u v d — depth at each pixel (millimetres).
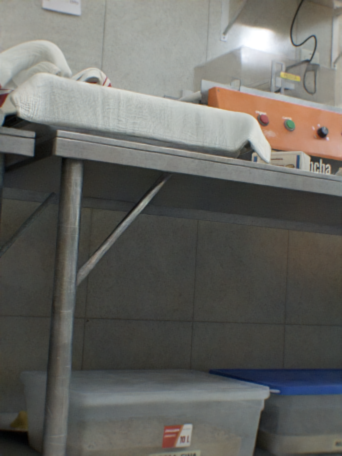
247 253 2166
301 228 2232
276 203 1810
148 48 2036
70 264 1165
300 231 2270
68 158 1179
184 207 2012
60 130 1137
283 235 2236
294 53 2295
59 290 1160
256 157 1540
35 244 1845
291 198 1701
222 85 1670
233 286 2135
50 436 1138
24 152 1146
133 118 1241
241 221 2123
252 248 2176
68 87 1181
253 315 2165
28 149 1150
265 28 2244
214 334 2094
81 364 1889
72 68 1920
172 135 1275
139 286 1984
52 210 1872
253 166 1315
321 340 2289
